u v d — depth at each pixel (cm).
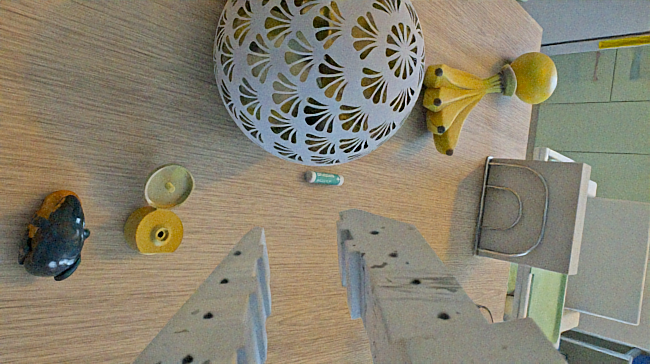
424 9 52.0
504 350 5.3
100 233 28.9
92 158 28.1
